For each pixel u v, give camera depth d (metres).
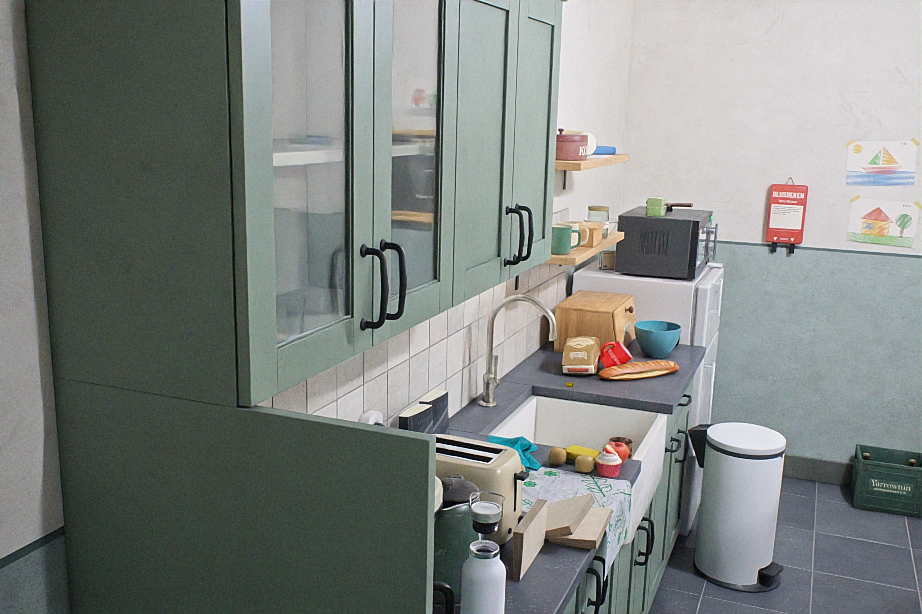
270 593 1.252
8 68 1.203
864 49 4.291
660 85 4.667
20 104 1.226
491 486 1.943
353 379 2.194
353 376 2.193
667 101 4.670
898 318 4.462
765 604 3.539
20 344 1.268
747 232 4.648
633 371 3.265
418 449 1.119
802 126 4.455
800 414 4.726
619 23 4.411
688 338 3.827
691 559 3.881
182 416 1.249
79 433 1.328
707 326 3.828
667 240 3.828
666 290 3.822
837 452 4.694
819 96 4.401
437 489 1.488
